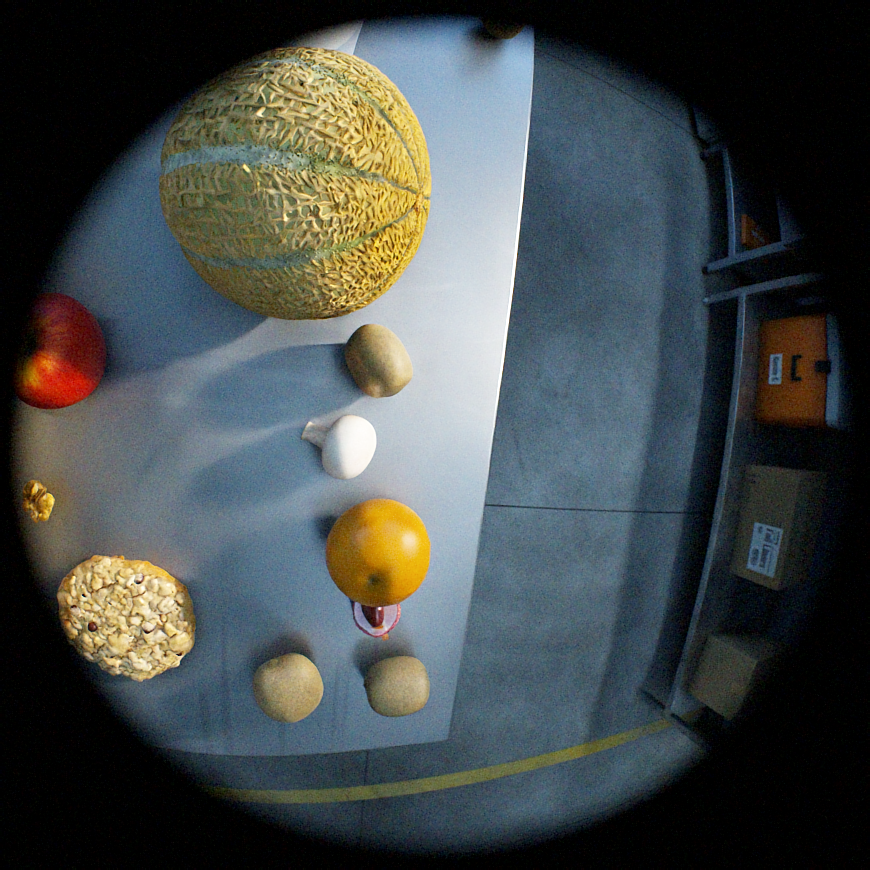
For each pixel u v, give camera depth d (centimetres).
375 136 13.5
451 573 30.1
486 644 131.1
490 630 131.1
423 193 17.3
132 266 21.7
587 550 141.0
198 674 24.8
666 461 149.9
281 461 25.6
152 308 22.4
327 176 13.2
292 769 113.3
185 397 23.5
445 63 26.5
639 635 154.5
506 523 129.4
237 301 17.9
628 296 137.8
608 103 130.0
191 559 24.3
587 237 130.5
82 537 22.0
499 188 28.8
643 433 144.8
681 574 159.2
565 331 130.4
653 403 145.3
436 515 29.4
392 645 29.1
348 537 22.1
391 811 126.1
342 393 26.5
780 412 126.9
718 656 133.4
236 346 24.2
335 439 22.8
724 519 136.3
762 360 134.5
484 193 28.4
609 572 145.4
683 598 161.3
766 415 132.4
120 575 21.5
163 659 22.6
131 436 22.6
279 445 25.5
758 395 135.8
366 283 17.7
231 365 24.2
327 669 27.7
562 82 123.2
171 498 23.7
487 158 28.3
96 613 20.9
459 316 28.6
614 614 148.5
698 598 138.6
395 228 16.2
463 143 27.6
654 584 154.2
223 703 25.5
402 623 29.2
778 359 128.0
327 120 12.4
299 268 15.4
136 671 22.0
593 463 138.4
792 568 121.9
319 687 24.9
